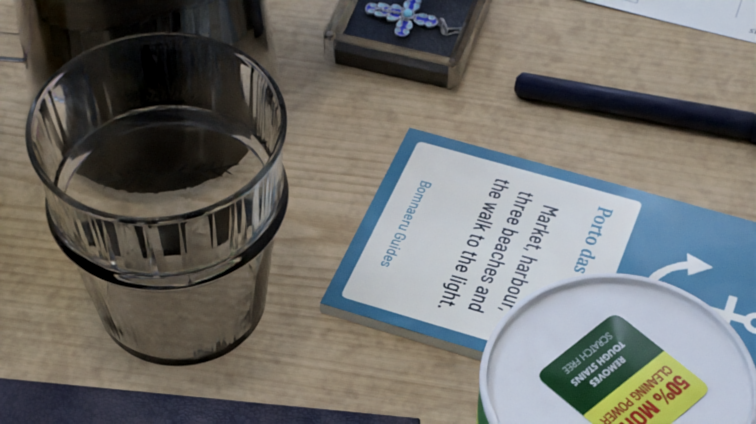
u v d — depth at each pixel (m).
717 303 0.628
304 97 0.696
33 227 0.656
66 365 0.617
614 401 0.392
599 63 0.707
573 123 0.687
